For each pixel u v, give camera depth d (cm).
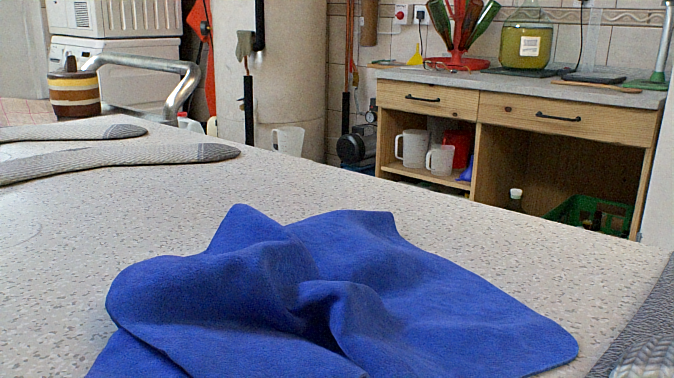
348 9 291.1
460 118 210.8
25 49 362.3
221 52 280.2
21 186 51.7
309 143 294.2
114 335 27.2
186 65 100.3
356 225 37.7
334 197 50.7
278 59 272.4
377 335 27.7
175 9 351.6
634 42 215.2
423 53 274.6
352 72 305.0
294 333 28.8
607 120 177.9
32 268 36.1
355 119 310.9
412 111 226.0
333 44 309.0
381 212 41.7
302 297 27.8
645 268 38.0
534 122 193.1
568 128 186.2
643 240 170.7
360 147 267.6
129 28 330.6
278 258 29.4
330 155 328.9
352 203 49.2
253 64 272.7
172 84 356.6
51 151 63.9
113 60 115.3
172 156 60.1
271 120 280.8
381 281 33.5
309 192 51.9
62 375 25.9
